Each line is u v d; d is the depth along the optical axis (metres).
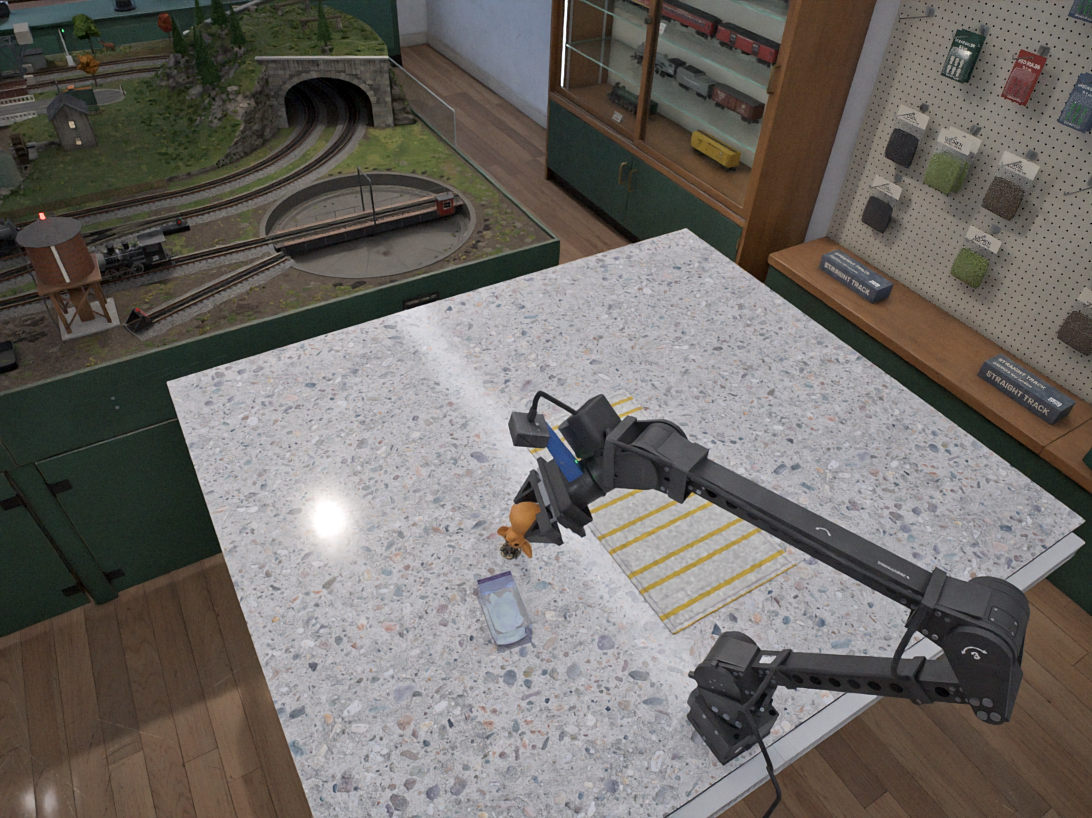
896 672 0.771
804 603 1.314
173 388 1.663
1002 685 0.721
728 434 1.623
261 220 2.224
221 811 1.749
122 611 2.128
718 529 1.425
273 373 1.713
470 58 5.397
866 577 0.750
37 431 1.707
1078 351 2.263
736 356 1.825
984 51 2.264
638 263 2.122
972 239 2.378
